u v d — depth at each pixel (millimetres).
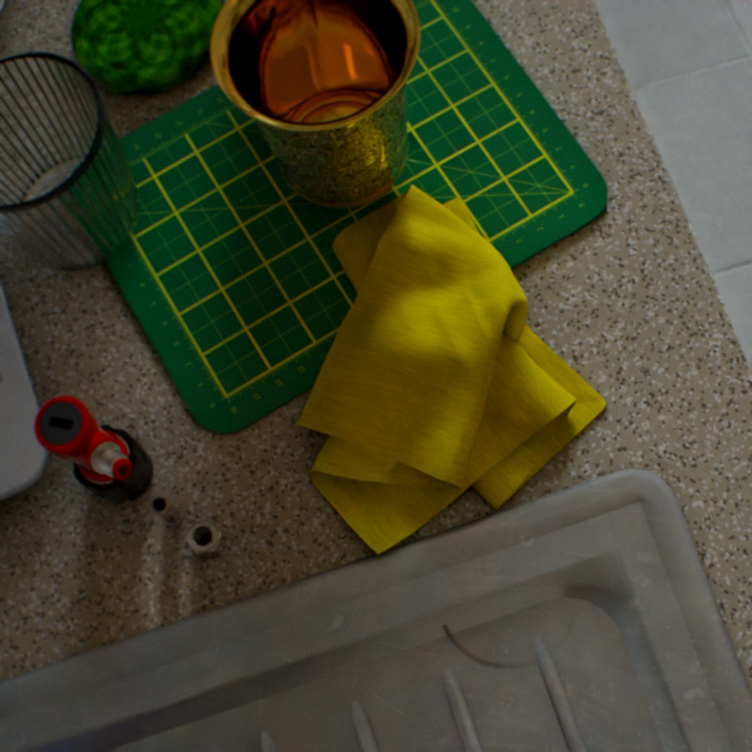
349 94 591
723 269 1564
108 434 520
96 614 545
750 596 554
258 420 568
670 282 589
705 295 588
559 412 559
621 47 1640
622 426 571
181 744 535
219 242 587
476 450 559
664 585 550
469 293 561
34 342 576
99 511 557
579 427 570
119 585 549
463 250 569
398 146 552
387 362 551
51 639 542
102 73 600
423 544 551
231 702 538
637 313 585
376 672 545
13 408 549
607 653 549
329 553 554
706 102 1622
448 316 556
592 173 600
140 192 593
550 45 620
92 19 607
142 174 595
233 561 552
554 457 567
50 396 569
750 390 577
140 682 535
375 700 542
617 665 548
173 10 609
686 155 1602
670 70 1633
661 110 1618
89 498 558
